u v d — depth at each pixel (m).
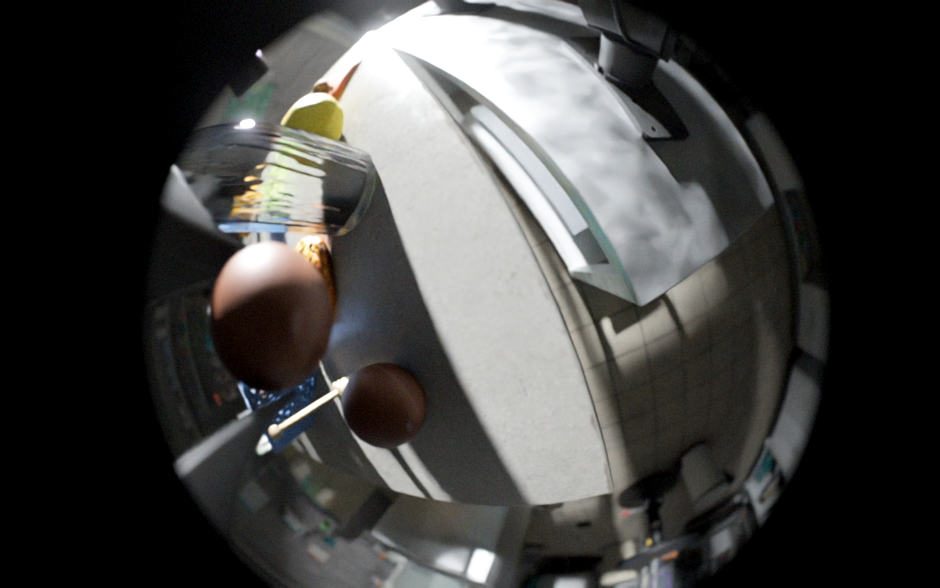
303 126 0.077
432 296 0.133
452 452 0.166
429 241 0.125
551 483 0.142
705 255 0.123
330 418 0.246
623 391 0.853
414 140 0.111
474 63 0.135
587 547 1.272
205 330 0.825
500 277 0.117
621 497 0.954
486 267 0.118
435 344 0.141
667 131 0.095
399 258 0.135
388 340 0.156
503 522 0.473
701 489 0.439
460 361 0.138
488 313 0.124
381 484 0.256
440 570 0.317
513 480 0.154
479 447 0.154
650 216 0.138
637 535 1.027
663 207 0.131
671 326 0.715
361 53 0.090
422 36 0.122
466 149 0.104
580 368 0.116
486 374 0.134
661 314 0.725
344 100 0.118
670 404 0.773
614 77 0.086
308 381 0.212
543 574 1.395
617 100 0.107
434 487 0.198
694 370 0.697
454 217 0.117
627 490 0.930
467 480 0.173
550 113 0.139
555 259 0.832
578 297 0.838
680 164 0.108
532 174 0.559
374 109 0.112
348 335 0.173
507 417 0.138
